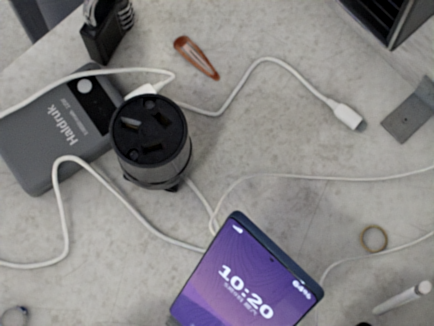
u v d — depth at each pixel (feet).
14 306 2.233
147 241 2.283
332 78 2.382
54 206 2.304
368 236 2.284
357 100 2.368
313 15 2.424
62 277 2.262
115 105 2.290
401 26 1.743
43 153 2.262
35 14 4.188
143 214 2.299
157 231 2.272
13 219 2.297
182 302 2.055
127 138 2.033
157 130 2.037
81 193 2.312
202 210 2.301
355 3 1.881
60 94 2.298
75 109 2.289
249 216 2.297
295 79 2.382
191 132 2.349
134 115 2.046
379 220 2.294
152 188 2.208
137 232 2.288
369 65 2.390
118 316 2.240
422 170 2.288
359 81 2.380
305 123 2.354
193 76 2.384
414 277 2.260
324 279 2.260
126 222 2.294
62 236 2.286
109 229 2.290
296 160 2.331
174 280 2.260
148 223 2.273
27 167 2.254
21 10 4.078
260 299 1.829
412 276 2.261
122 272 2.265
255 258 1.757
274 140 2.343
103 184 2.317
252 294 1.838
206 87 2.377
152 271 2.265
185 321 2.097
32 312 2.242
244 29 2.415
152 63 2.393
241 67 2.390
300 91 2.374
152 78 2.383
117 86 2.379
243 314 1.906
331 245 2.279
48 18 3.821
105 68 2.390
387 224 2.291
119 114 2.046
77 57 2.398
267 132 2.348
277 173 2.289
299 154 2.334
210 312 1.995
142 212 2.300
